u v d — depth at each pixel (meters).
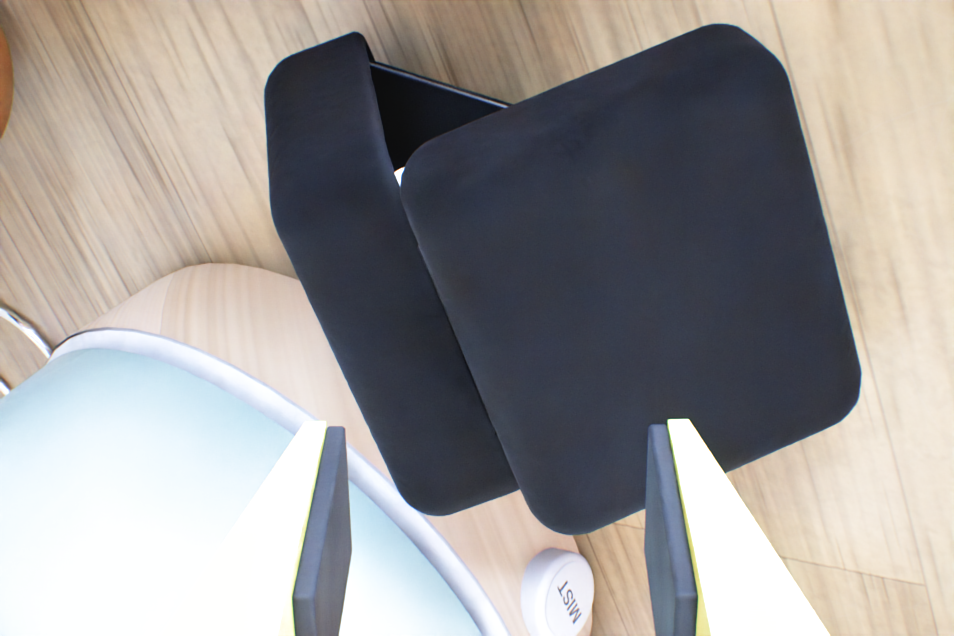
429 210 0.195
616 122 0.194
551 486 0.216
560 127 0.195
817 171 0.215
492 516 0.281
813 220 0.206
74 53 0.301
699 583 0.141
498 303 0.200
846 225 0.218
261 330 0.285
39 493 0.259
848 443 0.245
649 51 0.203
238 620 0.136
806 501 0.259
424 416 0.224
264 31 0.264
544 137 0.195
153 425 0.269
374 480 0.271
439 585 0.271
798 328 0.213
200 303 0.294
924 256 0.213
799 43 0.204
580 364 0.207
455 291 0.200
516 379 0.206
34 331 0.384
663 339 0.208
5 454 0.269
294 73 0.235
